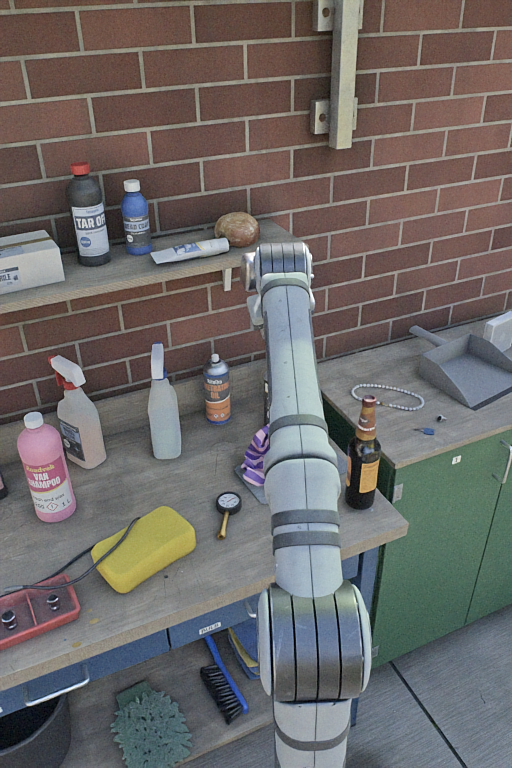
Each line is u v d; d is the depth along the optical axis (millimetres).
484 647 2040
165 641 1272
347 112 1407
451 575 1835
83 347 1496
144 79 1261
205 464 1512
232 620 1331
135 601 1184
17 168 1244
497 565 1927
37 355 1457
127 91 1258
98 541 1312
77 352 1496
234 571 1240
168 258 1291
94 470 1501
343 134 1430
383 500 1398
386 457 1468
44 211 1306
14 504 1409
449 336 1930
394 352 1856
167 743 1621
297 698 647
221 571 1241
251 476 1424
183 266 1295
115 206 1363
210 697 1752
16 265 1186
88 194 1225
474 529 1761
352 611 645
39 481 1294
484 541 1818
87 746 1643
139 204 1296
